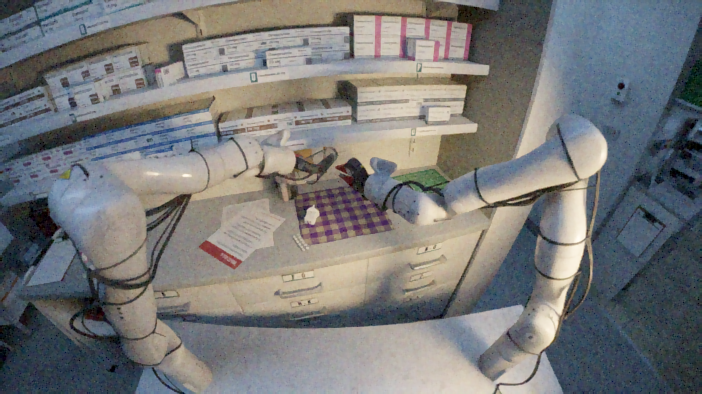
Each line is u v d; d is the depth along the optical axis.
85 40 0.648
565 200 0.378
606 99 1.275
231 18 0.774
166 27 0.725
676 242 1.346
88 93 0.597
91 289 0.238
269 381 0.653
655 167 1.302
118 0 0.487
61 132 0.788
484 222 0.993
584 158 0.292
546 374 0.596
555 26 0.552
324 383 0.653
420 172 1.302
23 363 1.056
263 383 0.647
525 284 1.715
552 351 1.269
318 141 0.875
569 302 0.409
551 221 0.395
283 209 1.092
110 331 0.937
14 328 1.238
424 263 1.074
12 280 1.303
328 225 1.008
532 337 0.458
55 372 1.080
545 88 0.671
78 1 0.475
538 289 0.490
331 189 1.199
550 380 0.578
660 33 0.826
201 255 0.882
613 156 1.305
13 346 1.125
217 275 0.813
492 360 0.591
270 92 0.969
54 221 1.814
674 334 1.104
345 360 0.710
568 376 1.120
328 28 0.757
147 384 0.598
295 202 1.127
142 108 0.858
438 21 0.812
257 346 0.742
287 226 1.008
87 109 0.600
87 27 0.480
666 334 1.126
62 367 1.120
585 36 0.585
